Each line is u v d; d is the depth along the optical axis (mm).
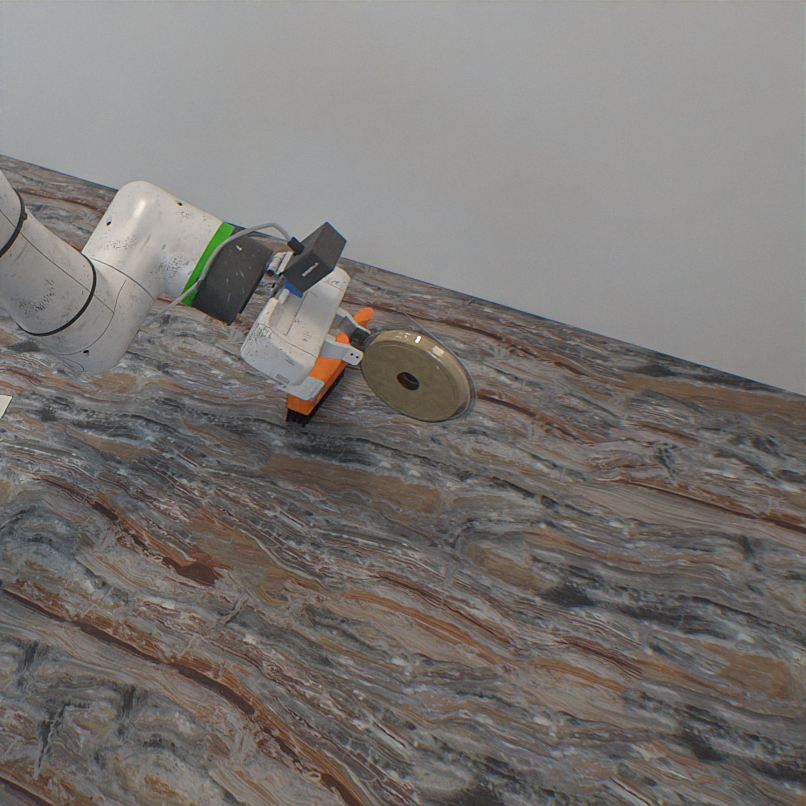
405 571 927
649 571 913
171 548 968
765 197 1051
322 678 826
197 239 888
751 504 983
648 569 915
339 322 925
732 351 1163
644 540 947
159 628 881
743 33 986
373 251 1443
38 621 895
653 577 906
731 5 980
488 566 928
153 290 912
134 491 1045
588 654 835
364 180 1388
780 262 1076
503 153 1226
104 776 757
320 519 994
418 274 1411
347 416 1142
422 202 1342
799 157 1010
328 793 736
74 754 775
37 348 1303
